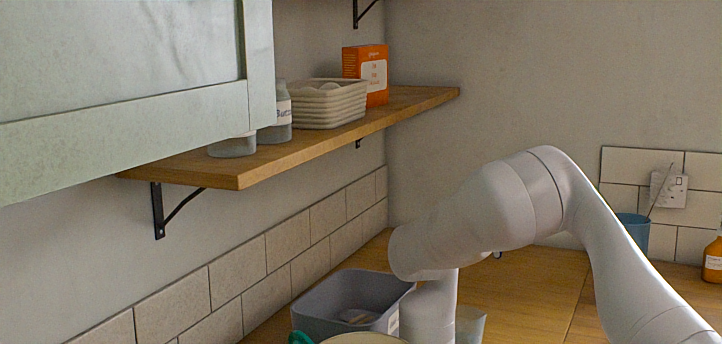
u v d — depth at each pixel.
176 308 1.230
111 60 0.649
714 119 1.721
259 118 0.875
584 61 1.815
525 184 0.669
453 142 2.009
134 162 0.677
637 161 1.808
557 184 0.673
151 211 1.164
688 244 1.802
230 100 0.815
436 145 2.032
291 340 1.280
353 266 1.830
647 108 1.778
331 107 1.320
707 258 1.682
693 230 1.790
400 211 2.126
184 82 0.748
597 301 0.604
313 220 1.686
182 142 0.741
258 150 1.150
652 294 0.565
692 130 1.747
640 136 1.800
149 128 0.692
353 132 1.328
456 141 2.004
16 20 0.553
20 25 0.556
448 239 0.824
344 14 1.770
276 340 1.433
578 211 0.670
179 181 1.028
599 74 1.807
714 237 1.773
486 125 1.958
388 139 2.089
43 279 0.971
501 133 1.946
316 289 1.449
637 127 1.798
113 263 1.093
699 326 0.540
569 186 0.676
